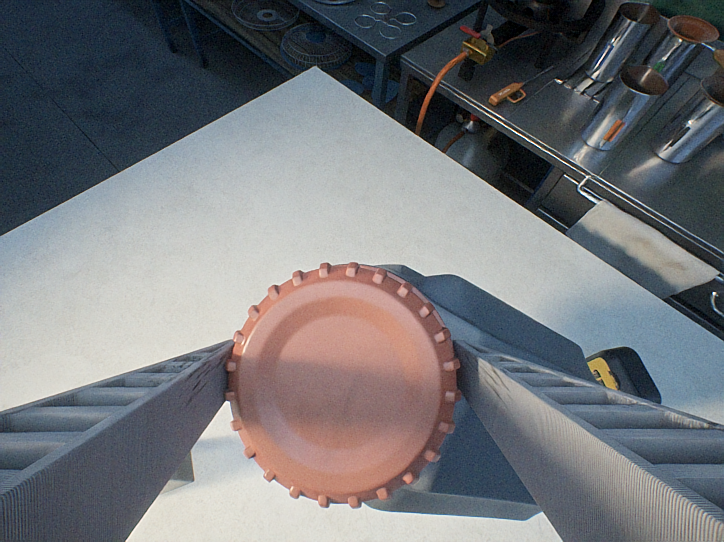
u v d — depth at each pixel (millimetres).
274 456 95
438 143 1597
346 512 561
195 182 847
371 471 93
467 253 794
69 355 649
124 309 694
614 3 1200
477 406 100
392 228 815
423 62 1139
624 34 1016
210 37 2299
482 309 140
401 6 1378
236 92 2305
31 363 640
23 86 2221
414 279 147
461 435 126
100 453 53
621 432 55
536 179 1955
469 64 1064
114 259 743
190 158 881
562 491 60
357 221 819
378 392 97
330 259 769
